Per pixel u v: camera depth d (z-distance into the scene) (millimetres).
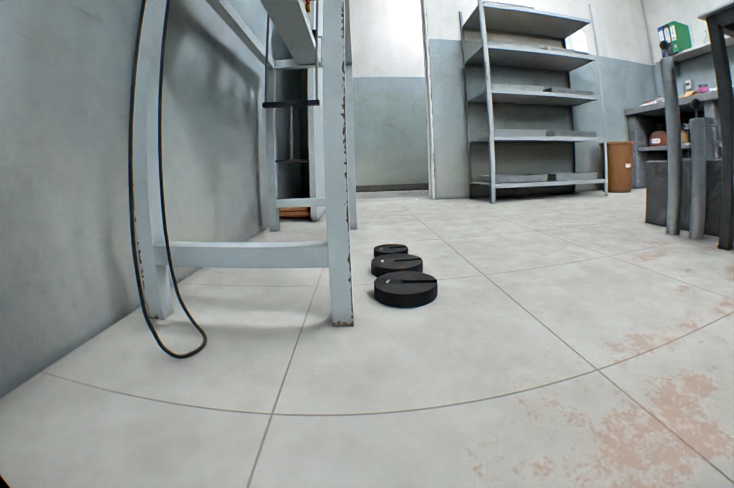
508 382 353
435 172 2750
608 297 553
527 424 273
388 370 406
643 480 162
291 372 398
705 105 1892
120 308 493
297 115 2545
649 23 2848
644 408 246
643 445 199
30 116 311
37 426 192
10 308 255
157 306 516
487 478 212
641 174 2805
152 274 514
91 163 450
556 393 313
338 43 529
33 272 306
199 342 456
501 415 294
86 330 392
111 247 492
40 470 145
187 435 252
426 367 409
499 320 532
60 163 375
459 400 331
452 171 2761
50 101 348
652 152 2813
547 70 2800
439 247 1106
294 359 432
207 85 942
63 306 352
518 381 352
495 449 246
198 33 851
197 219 870
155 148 536
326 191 535
